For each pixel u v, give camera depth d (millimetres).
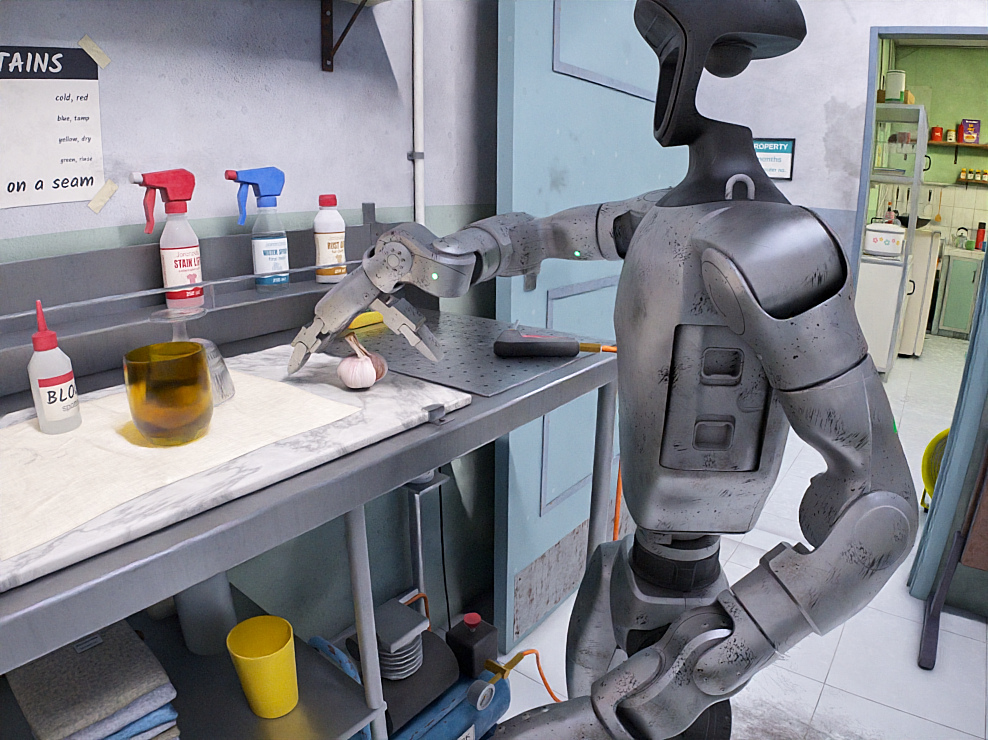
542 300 1316
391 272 614
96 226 774
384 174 1174
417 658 988
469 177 1370
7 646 310
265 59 921
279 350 866
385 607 1019
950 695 1272
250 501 468
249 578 1096
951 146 5058
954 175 5108
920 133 3252
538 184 1223
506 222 683
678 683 383
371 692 648
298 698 665
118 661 553
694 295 431
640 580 586
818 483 409
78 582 352
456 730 1074
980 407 1448
